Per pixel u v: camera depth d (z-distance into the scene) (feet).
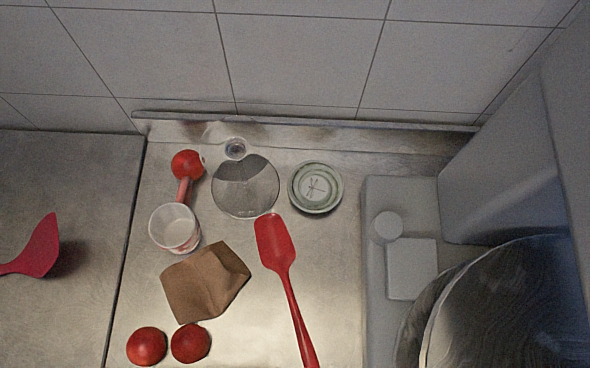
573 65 1.048
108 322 2.120
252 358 2.060
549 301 1.474
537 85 1.260
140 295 2.170
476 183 1.658
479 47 1.713
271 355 2.065
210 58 1.876
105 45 1.824
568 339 1.427
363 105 2.182
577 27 1.039
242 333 2.103
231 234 2.290
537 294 1.482
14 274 2.207
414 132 2.216
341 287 2.187
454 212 1.873
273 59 1.861
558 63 1.109
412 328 1.819
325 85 2.030
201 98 2.199
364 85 2.012
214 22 1.657
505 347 1.418
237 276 2.085
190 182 2.266
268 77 1.992
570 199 1.035
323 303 2.157
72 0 1.580
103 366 2.057
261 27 1.671
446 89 2.006
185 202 2.270
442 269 2.008
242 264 2.198
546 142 1.201
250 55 1.842
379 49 1.759
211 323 2.120
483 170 1.601
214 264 2.077
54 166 2.437
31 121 2.541
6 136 2.509
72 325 2.114
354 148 2.437
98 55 1.893
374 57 1.811
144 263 2.231
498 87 1.967
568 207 1.059
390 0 1.504
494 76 1.889
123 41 1.793
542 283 1.497
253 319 2.128
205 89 2.116
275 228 2.286
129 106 2.313
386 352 1.871
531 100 1.289
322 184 2.368
